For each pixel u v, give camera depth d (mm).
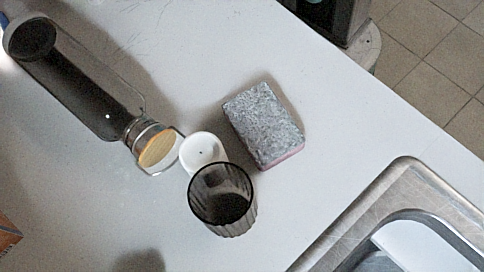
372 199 557
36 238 581
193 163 537
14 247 580
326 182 573
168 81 641
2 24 682
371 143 585
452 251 570
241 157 594
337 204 562
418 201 553
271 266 544
